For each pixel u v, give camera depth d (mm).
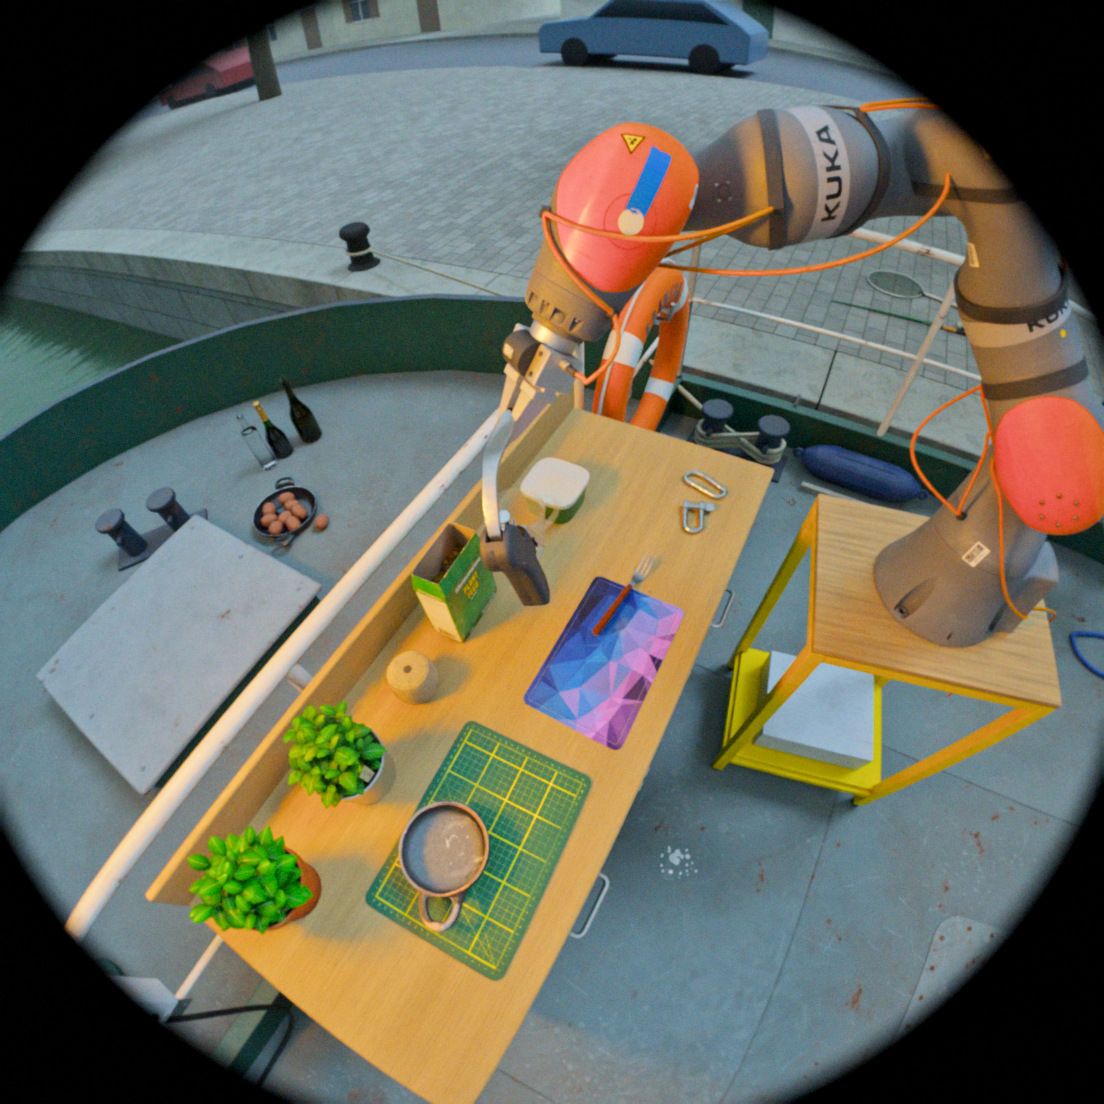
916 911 1259
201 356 2529
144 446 2669
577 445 1199
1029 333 504
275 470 2460
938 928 1219
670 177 433
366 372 2862
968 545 739
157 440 2689
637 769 775
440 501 2268
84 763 1648
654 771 1557
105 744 1495
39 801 1560
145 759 1464
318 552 2143
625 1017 1191
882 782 1297
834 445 2199
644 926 1316
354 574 854
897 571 875
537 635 918
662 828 1461
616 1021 1187
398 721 842
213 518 2303
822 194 444
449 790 771
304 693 784
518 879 694
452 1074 559
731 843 1422
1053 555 759
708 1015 1176
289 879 613
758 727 1192
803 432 2233
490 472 538
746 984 1211
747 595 1894
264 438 2612
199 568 1890
